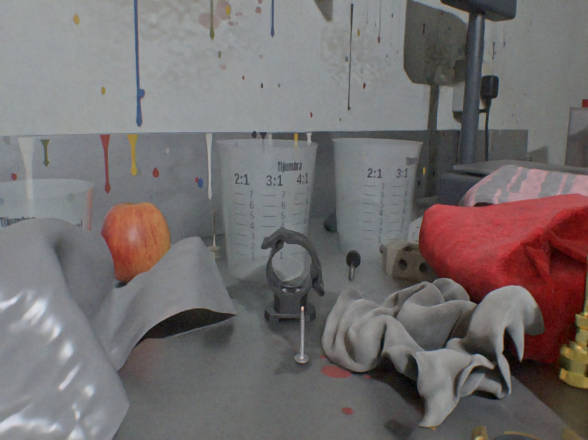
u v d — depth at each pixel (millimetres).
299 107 716
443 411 254
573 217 321
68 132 499
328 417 259
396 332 281
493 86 965
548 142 1416
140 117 549
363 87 805
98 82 513
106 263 312
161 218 449
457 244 368
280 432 246
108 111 525
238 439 240
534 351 311
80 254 282
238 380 292
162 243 441
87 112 510
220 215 623
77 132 506
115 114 531
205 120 610
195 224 599
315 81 731
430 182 960
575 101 1538
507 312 267
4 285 213
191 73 587
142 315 309
